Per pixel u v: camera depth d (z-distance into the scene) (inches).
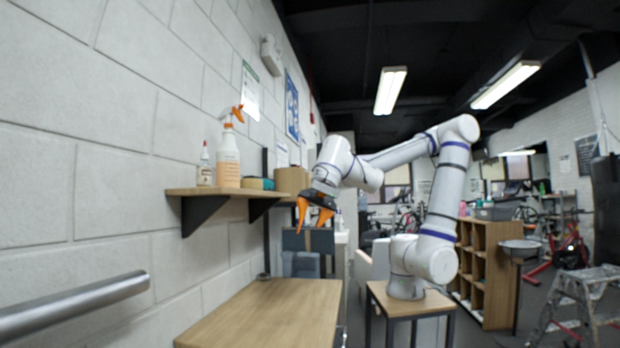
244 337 23.64
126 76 18.40
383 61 125.01
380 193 350.06
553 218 115.66
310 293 37.01
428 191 332.06
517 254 58.21
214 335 23.67
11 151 9.79
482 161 225.24
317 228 26.76
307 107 113.13
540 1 53.58
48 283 11.44
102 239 16.19
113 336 15.55
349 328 82.74
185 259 26.26
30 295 10.17
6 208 9.46
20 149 10.32
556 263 96.06
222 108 36.20
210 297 30.31
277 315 29.28
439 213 34.39
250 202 44.45
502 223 69.60
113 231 17.16
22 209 10.38
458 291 96.45
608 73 72.39
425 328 76.59
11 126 9.79
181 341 21.88
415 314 33.41
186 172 27.44
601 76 76.54
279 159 65.42
